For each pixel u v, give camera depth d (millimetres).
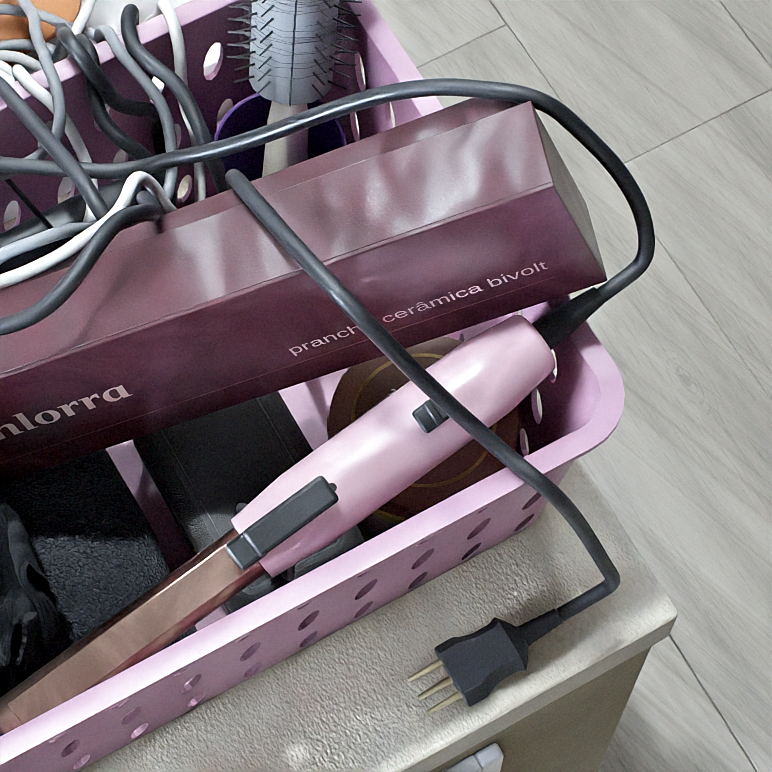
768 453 1538
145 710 883
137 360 836
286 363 869
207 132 918
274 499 837
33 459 909
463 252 805
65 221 939
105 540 930
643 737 1445
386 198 792
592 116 1667
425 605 968
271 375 877
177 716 937
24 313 790
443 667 955
